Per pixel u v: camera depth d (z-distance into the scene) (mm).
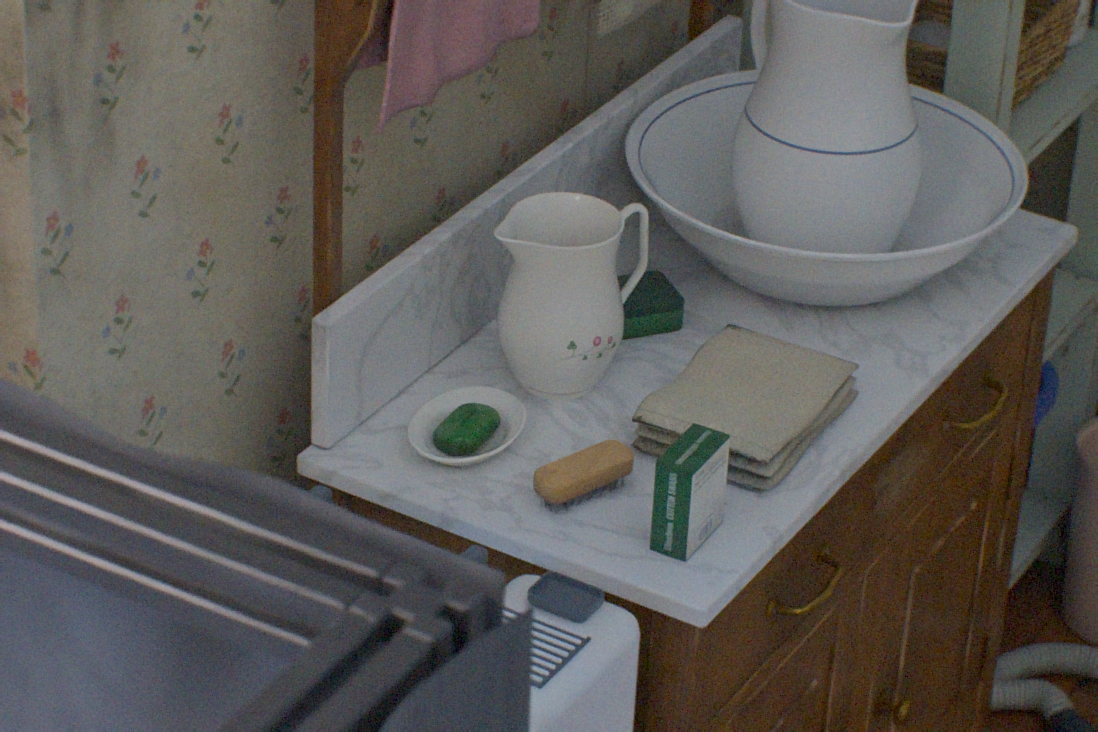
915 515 2992
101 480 1274
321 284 2668
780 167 2899
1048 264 3068
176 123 2501
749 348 2812
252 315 2700
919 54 3229
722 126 3107
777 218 2925
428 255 2761
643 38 3212
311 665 1166
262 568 1219
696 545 2600
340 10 2521
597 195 3026
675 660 2596
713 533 2628
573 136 2957
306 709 1158
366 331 2704
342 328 2665
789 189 2901
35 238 2379
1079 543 3716
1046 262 3061
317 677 1161
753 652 2714
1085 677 3705
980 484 3170
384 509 2708
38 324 2418
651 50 3238
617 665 2501
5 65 2309
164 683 1350
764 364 2785
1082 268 3686
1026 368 3162
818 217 2906
